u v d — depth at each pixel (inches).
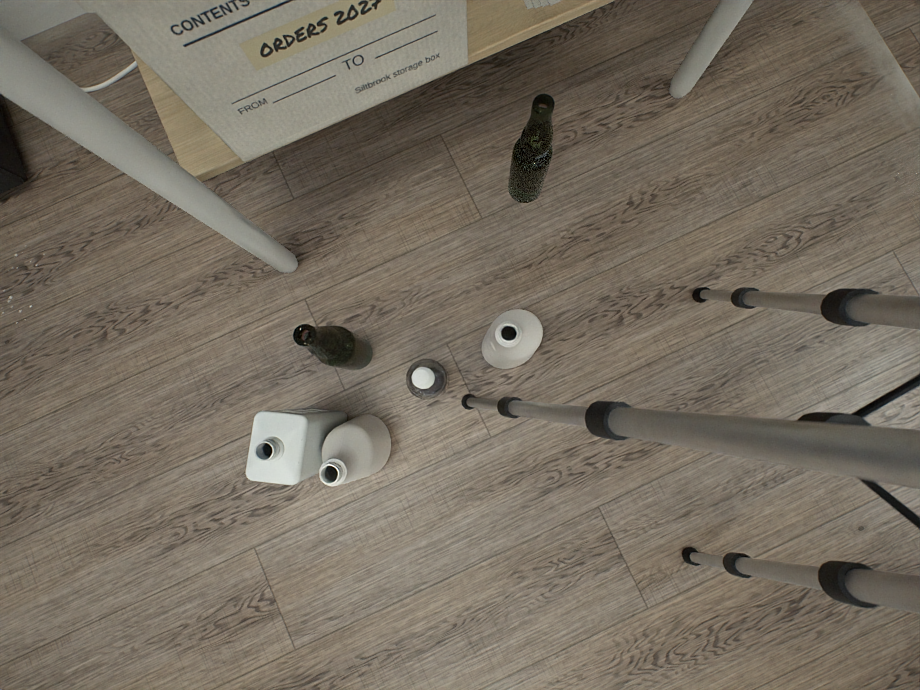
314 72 17.77
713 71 30.74
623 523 27.79
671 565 27.49
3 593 27.99
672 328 28.98
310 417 22.54
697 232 29.60
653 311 29.11
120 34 13.47
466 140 30.53
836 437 7.31
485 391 28.77
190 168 20.79
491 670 27.05
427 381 23.83
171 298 29.74
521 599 27.44
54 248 30.23
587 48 31.07
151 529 28.24
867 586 11.99
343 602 27.59
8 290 29.99
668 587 27.37
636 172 30.09
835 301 14.01
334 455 22.14
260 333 29.40
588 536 27.75
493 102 30.78
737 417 9.38
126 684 27.32
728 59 30.81
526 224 29.85
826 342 28.72
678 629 27.11
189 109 21.09
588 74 30.87
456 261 29.68
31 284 30.00
